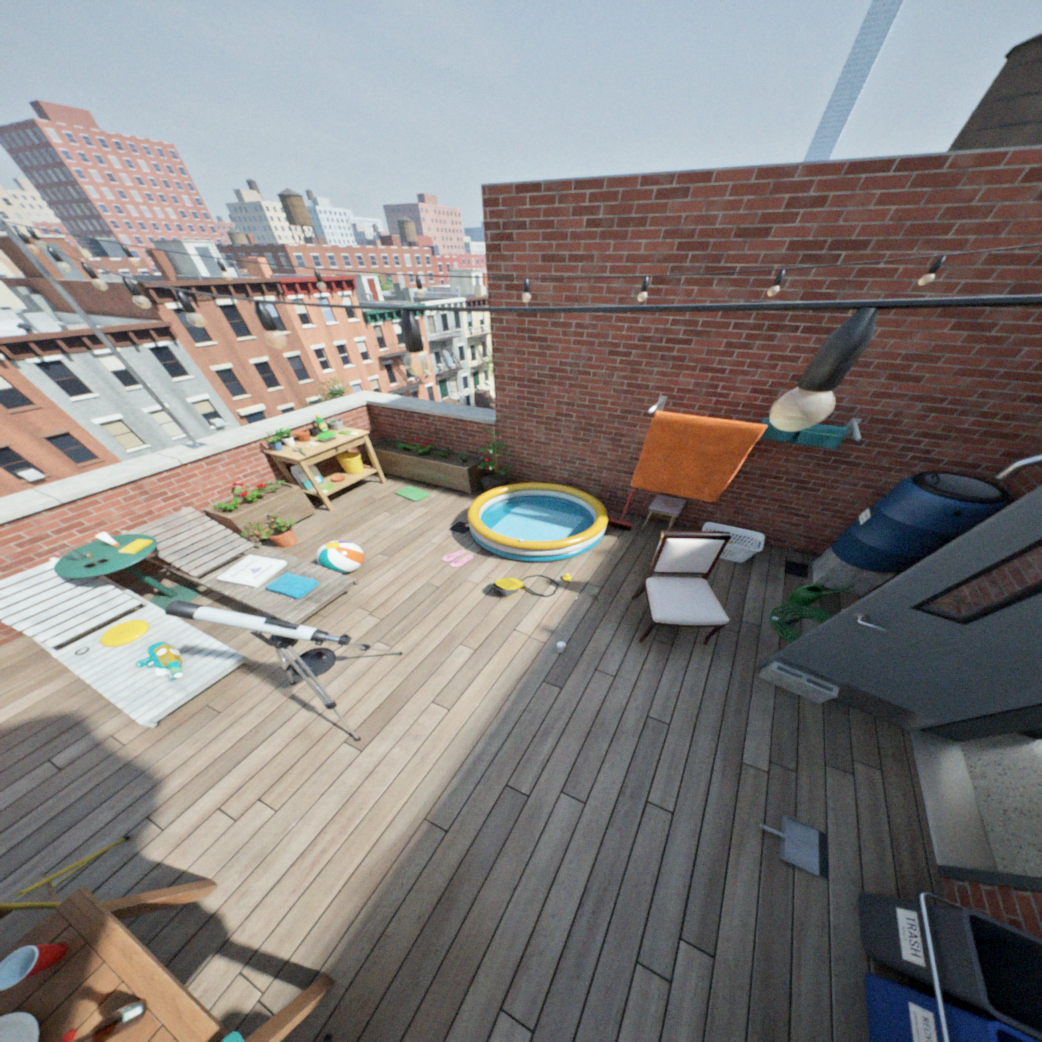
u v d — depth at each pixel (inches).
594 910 65.91
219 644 97.43
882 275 82.31
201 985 59.05
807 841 73.65
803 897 67.30
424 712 94.53
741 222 84.73
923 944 54.02
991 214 70.81
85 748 87.46
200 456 130.99
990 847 73.05
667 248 93.28
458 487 179.36
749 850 72.63
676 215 88.10
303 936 63.33
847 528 120.46
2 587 96.84
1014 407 90.11
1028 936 49.43
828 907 66.35
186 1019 40.46
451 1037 55.14
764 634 114.36
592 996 58.23
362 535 154.70
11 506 101.76
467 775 83.07
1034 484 92.33
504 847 72.93
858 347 11.05
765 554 145.28
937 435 100.44
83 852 72.18
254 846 72.96
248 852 72.23
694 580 108.81
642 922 64.73
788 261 86.49
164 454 128.75
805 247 83.72
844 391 101.23
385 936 63.34
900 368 93.00
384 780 82.23
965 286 78.79
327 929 63.98
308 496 176.88
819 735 90.17
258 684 100.64
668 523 162.12
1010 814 77.42
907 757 86.33
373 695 98.19
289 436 150.34
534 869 70.31
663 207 87.94
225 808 78.02
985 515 92.65
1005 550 54.18
